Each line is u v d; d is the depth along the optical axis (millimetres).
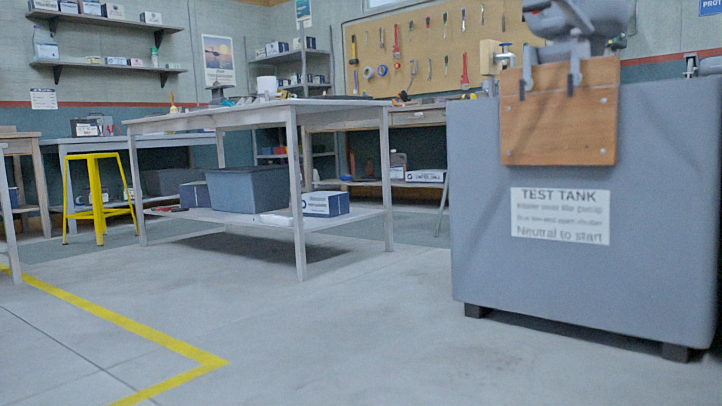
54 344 1837
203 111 2772
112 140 4357
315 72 5976
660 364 1438
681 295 1393
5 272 2993
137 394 1431
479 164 1739
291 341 1745
